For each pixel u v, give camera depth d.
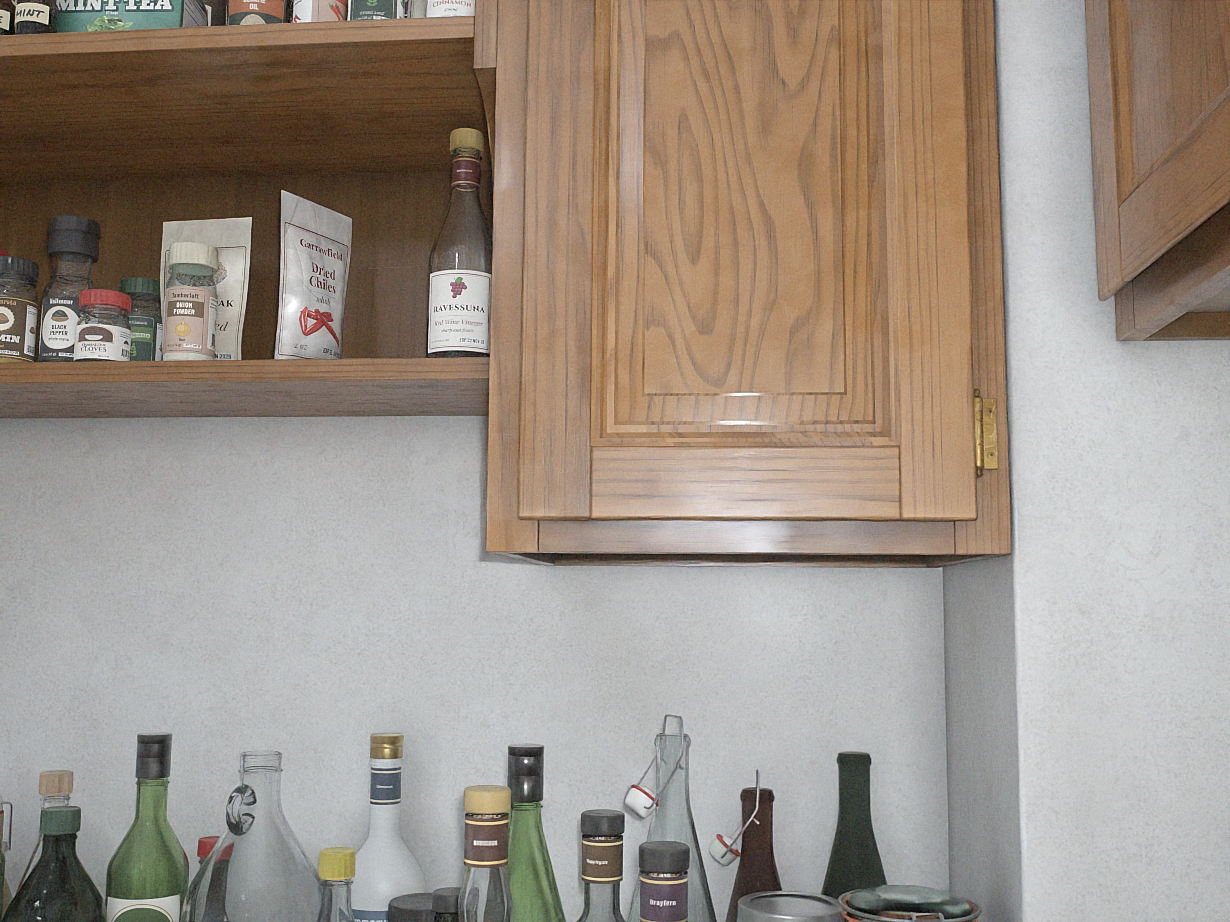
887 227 0.885
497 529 0.903
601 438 0.886
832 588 1.176
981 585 0.990
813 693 1.166
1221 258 0.702
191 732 1.218
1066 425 0.890
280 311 1.095
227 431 1.252
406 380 1.038
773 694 1.169
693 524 0.891
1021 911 0.856
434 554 1.216
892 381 0.871
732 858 1.099
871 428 0.872
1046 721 0.866
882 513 0.858
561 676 1.190
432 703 1.199
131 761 1.220
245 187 1.275
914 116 0.890
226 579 1.233
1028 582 0.879
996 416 0.878
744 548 0.885
